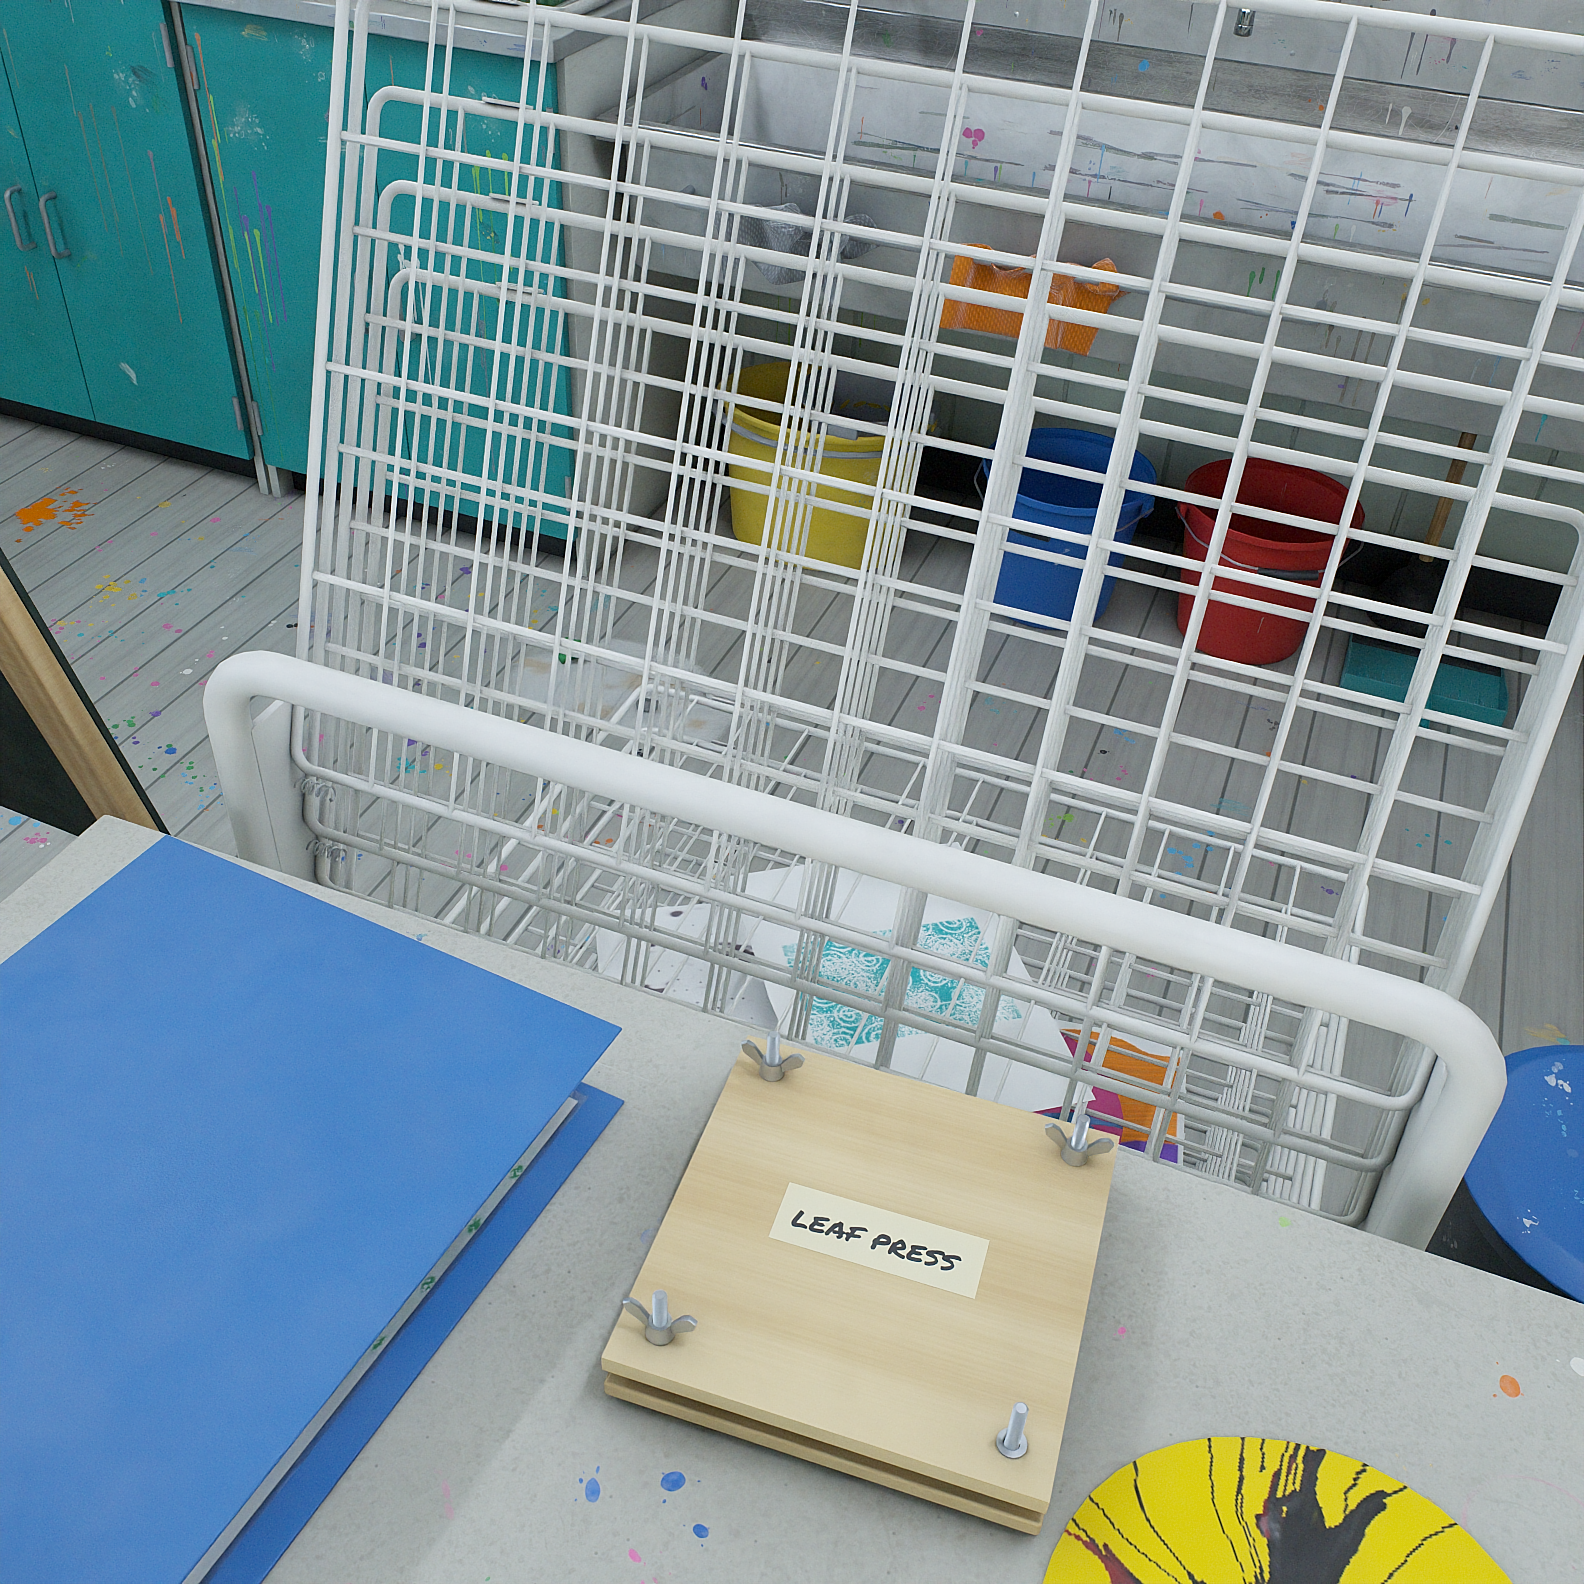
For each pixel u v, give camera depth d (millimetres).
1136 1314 681
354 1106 682
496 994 736
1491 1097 706
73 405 2857
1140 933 727
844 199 780
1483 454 705
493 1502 605
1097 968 813
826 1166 695
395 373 2539
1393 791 738
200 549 2677
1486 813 765
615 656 859
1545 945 2065
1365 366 738
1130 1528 607
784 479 813
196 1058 699
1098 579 808
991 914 1236
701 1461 621
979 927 1295
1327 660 2569
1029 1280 654
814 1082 731
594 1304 673
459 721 822
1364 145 682
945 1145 706
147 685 2370
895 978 892
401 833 2135
